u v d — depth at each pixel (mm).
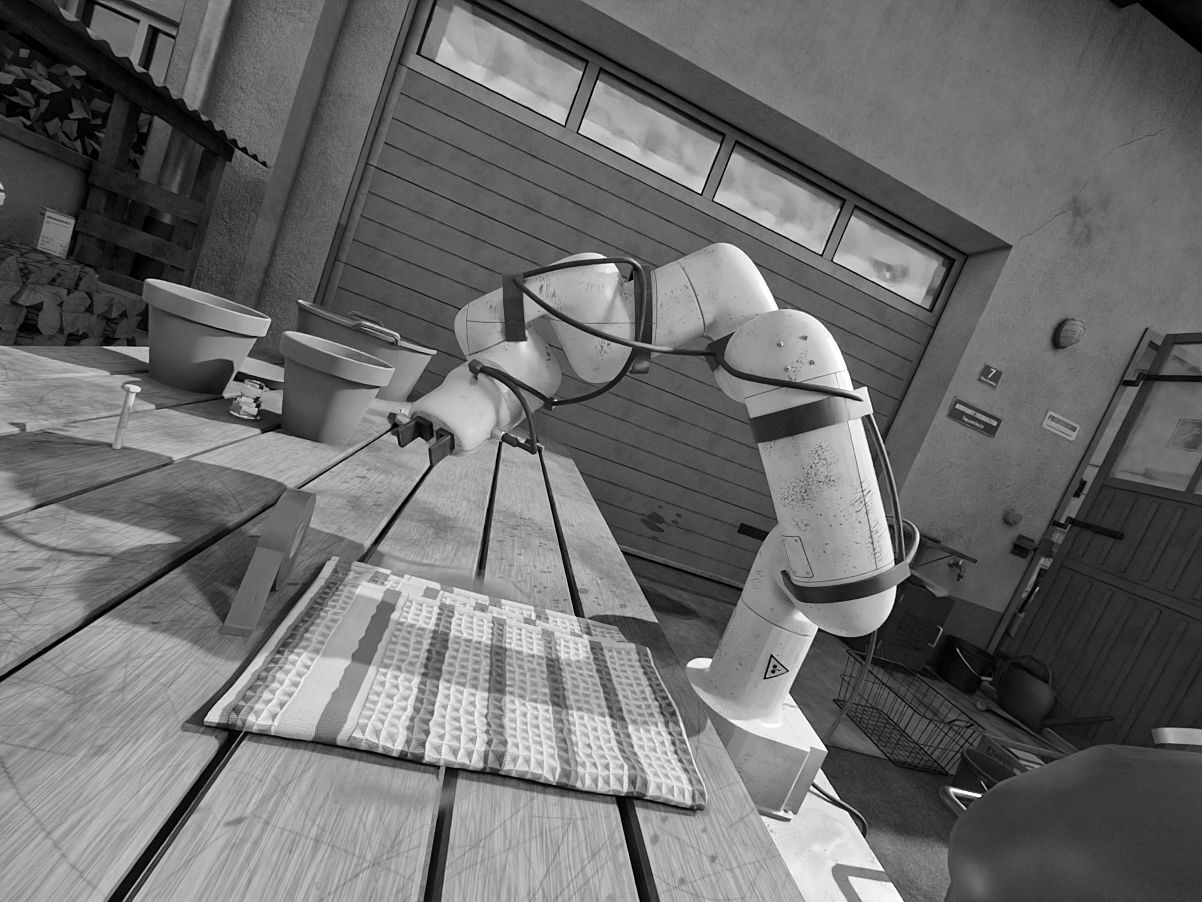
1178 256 3096
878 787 1724
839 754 1839
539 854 227
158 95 1598
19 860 157
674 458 3119
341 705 250
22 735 192
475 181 2655
